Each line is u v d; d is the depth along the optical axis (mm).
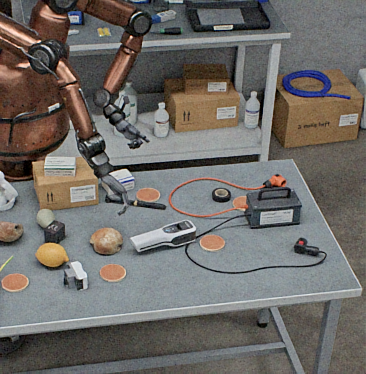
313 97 4842
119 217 3085
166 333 3781
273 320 3606
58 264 2843
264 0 4490
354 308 3942
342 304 3960
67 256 2853
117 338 3748
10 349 3590
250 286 2830
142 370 3612
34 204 3126
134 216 3092
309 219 3113
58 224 2954
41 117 3040
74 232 3012
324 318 2978
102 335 3758
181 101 4622
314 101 4809
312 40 5054
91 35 4152
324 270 2903
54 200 3077
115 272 2848
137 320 2800
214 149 4603
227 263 2913
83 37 4133
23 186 3207
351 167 4805
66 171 3057
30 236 2987
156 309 2733
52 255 2824
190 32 4210
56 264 2840
